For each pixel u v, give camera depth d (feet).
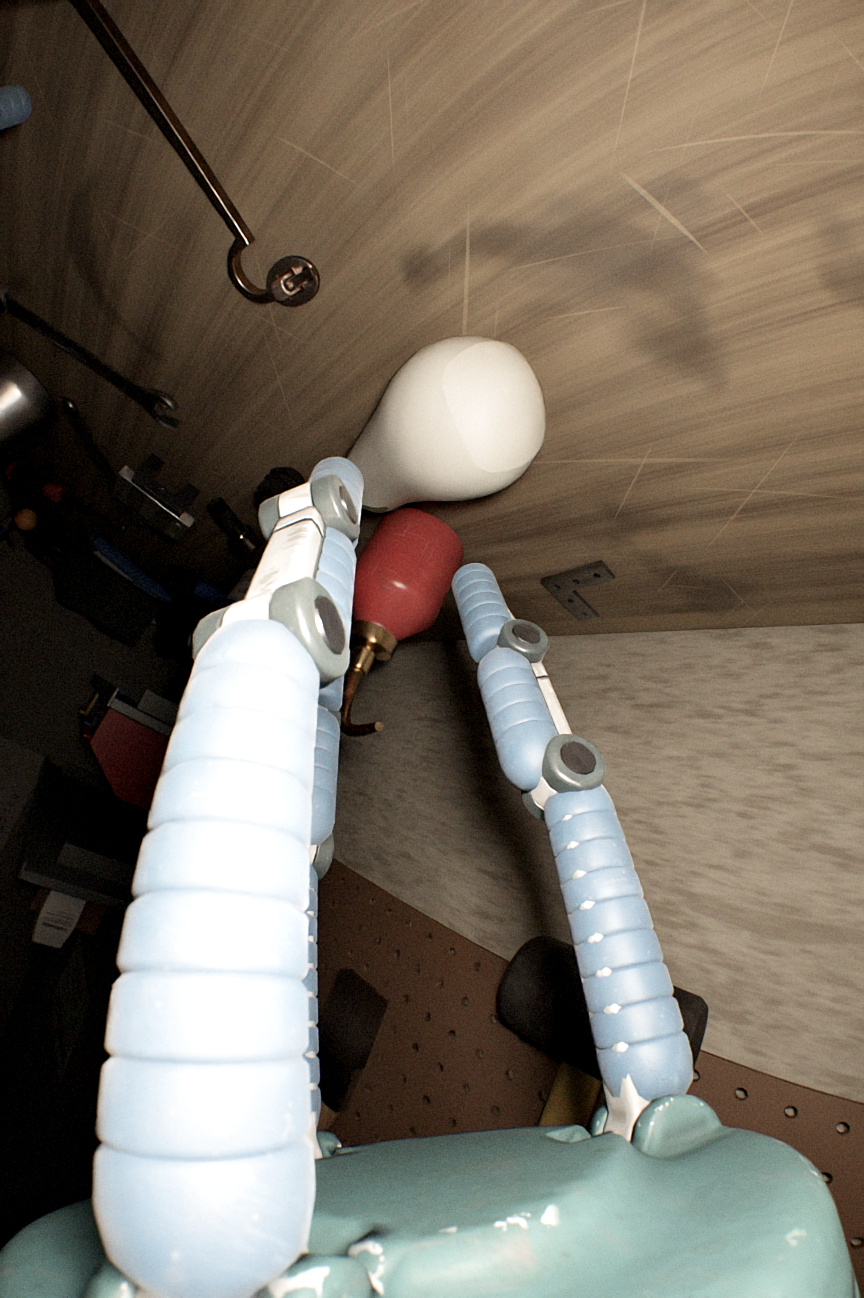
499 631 0.410
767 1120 0.452
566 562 1.072
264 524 0.280
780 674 0.907
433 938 1.017
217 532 1.665
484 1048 0.788
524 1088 0.696
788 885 0.690
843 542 0.684
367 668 1.039
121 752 1.937
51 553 2.926
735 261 0.417
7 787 3.526
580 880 0.253
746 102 0.268
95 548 2.202
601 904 0.237
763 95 0.255
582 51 0.281
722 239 0.402
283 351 0.795
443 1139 0.190
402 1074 0.851
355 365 0.777
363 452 0.761
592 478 0.819
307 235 0.569
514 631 0.401
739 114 0.281
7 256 0.690
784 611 0.902
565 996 0.616
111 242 0.636
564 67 0.301
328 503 0.275
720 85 0.264
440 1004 0.903
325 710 0.420
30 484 1.766
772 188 0.330
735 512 0.745
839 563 0.726
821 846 0.686
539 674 0.387
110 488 1.664
